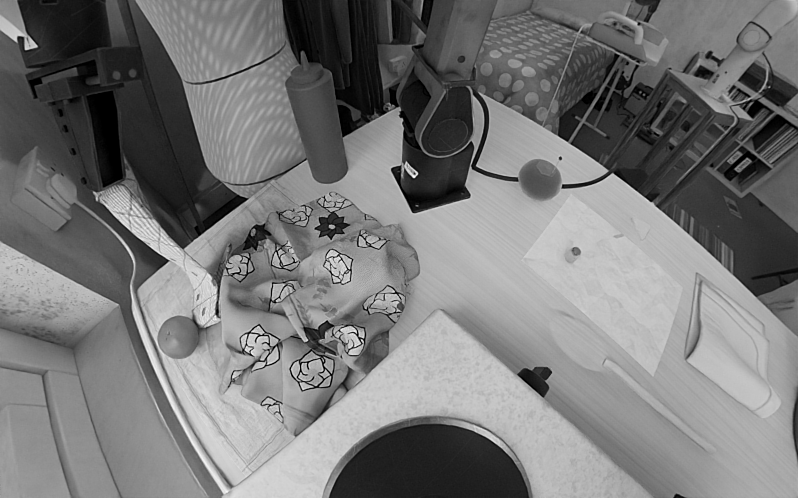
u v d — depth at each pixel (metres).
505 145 0.451
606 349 0.274
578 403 0.255
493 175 0.406
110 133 0.148
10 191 0.229
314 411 0.242
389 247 0.326
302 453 0.184
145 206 0.199
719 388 0.237
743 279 1.218
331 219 0.374
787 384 0.219
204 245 0.364
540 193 0.365
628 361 0.272
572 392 0.262
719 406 0.225
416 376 0.213
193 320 0.304
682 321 0.288
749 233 1.404
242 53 0.325
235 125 0.392
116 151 0.156
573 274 0.331
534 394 0.201
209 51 0.298
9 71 0.315
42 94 0.111
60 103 0.119
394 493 0.162
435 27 0.215
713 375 0.233
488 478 0.164
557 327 0.292
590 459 0.169
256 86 0.371
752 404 0.203
